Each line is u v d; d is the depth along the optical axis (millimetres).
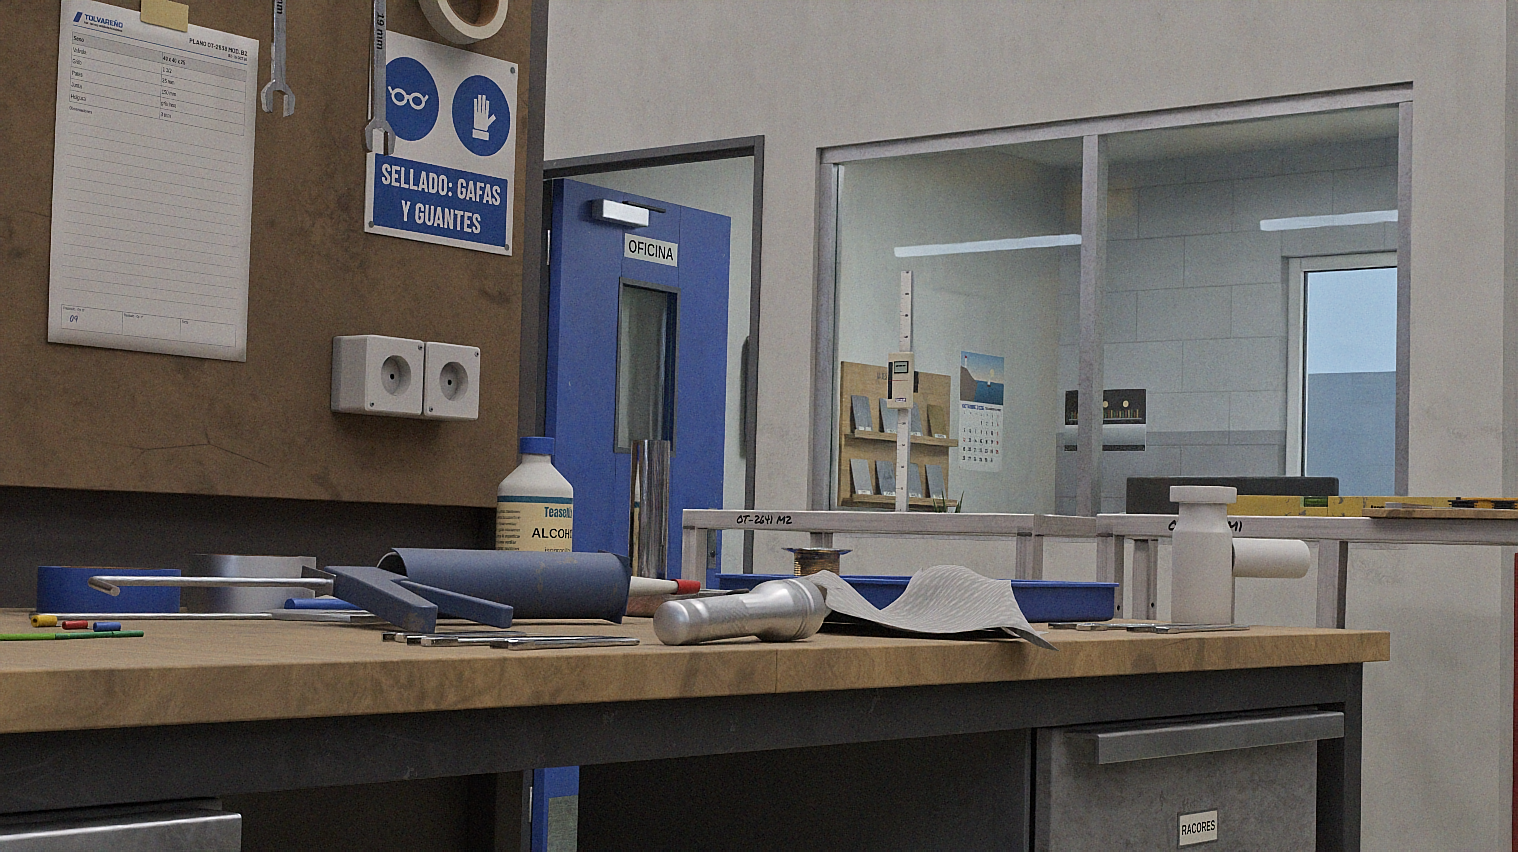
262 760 1197
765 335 5901
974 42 5545
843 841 1969
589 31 6364
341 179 2164
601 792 2149
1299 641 2122
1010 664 1731
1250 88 5071
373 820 2258
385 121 2152
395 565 1748
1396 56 4860
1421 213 4803
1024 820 1856
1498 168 4705
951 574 1841
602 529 6668
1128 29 5277
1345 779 2245
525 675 1322
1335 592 4013
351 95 2175
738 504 7387
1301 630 2228
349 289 2170
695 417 7049
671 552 6942
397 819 2282
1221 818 2081
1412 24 4841
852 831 1964
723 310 7176
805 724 1563
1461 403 4724
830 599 1774
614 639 1465
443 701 1271
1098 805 1909
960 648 1678
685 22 6141
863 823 1957
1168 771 2004
